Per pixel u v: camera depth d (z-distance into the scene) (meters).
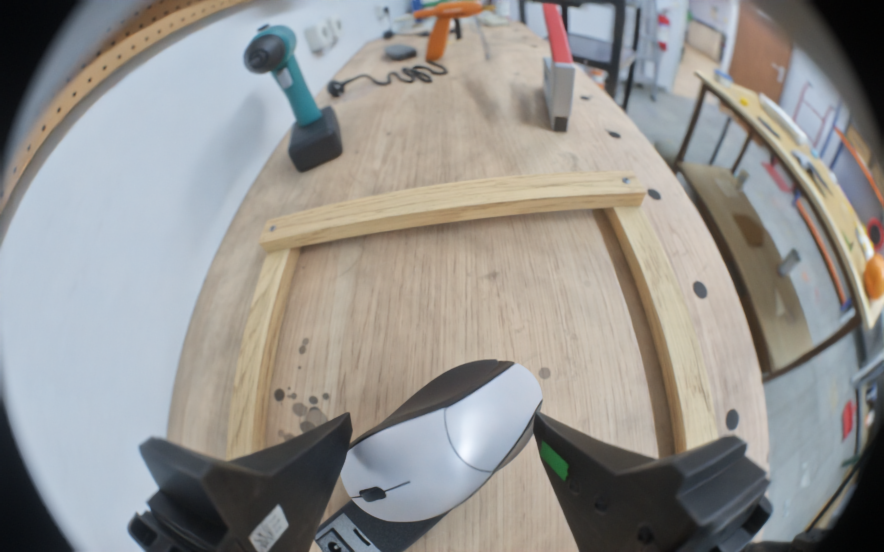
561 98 0.288
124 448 0.123
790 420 0.535
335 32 0.579
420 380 0.199
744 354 0.151
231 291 0.278
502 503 0.146
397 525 0.115
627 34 1.569
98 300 0.135
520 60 0.504
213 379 0.221
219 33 0.245
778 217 1.121
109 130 0.122
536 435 0.107
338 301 0.246
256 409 0.186
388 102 0.454
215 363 0.231
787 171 0.466
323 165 0.372
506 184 0.238
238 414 0.182
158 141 0.204
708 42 3.187
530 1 0.993
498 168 0.305
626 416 0.159
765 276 0.791
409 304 0.233
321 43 0.521
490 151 0.324
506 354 0.200
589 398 0.172
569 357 0.190
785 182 1.270
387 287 0.245
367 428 0.185
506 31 0.695
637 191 0.214
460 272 0.241
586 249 0.233
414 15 0.462
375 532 0.113
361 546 0.108
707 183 1.131
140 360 0.184
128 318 0.176
